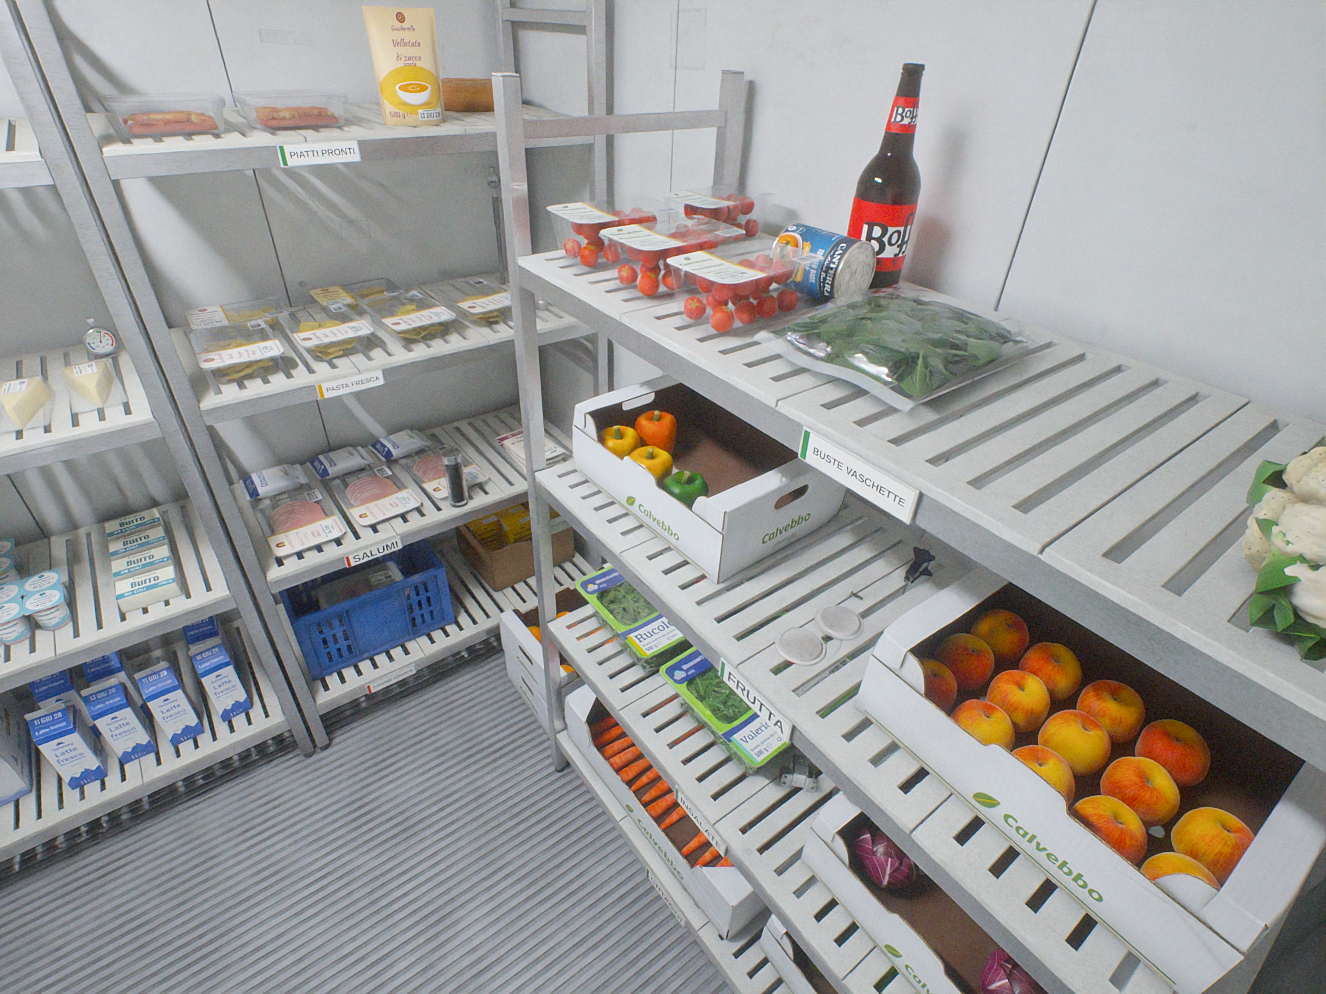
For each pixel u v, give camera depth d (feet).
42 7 3.075
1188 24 2.354
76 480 5.408
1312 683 1.377
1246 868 1.926
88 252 3.579
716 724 3.961
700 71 4.213
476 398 7.246
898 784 2.610
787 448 4.144
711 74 4.150
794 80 3.697
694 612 3.316
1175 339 2.685
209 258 5.240
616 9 4.635
